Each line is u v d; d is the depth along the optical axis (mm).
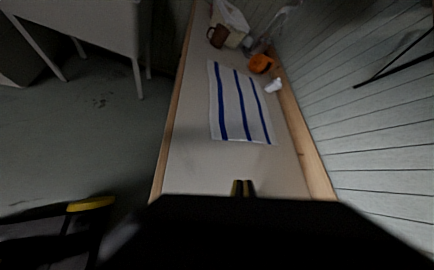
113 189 859
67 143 842
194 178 313
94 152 891
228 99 519
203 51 587
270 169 471
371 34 483
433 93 343
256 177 418
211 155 367
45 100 878
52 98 902
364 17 513
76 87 1005
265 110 634
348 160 462
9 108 778
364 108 455
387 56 433
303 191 515
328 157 517
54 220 592
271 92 781
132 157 993
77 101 969
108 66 1212
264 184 423
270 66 724
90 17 565
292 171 536
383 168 389
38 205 682
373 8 494
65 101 932
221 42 633
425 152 335
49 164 763
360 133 455
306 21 755
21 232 538
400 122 380
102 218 671
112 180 876
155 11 934
